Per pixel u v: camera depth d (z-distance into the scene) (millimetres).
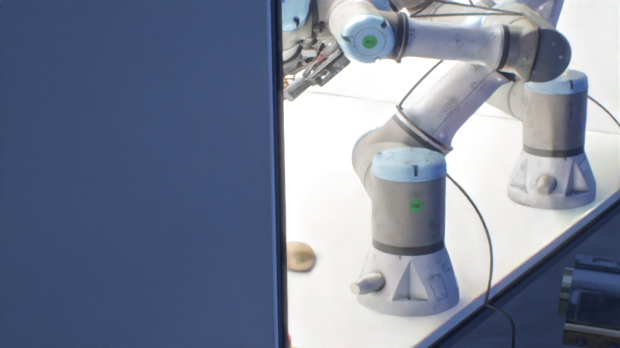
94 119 1647
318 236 2269
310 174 2535
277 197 1575
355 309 2019
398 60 1946
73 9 1614
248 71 1531
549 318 4111
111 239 1689
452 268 2058
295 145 2683
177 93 1583
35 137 1696
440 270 2001
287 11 1988
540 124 2345
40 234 1738
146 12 1569
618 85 2694
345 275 2128
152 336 1705
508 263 2163
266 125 1542
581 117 2348
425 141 2062
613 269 3398
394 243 1984
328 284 2099
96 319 1738
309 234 2277
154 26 1570
